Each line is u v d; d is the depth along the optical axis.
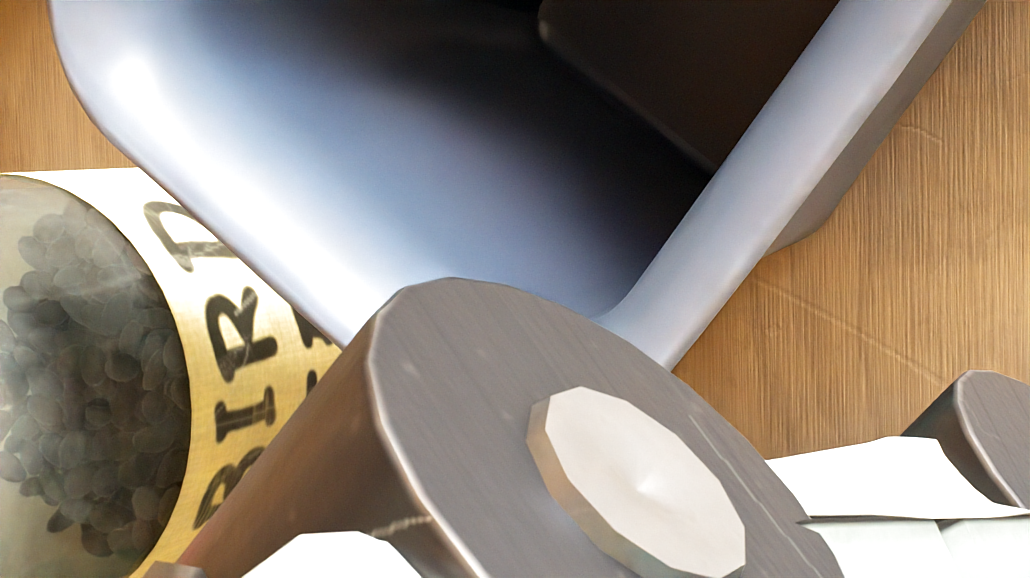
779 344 0.414
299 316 0.417
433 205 0.328
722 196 0.278
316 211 0.311
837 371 0.408
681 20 0.413
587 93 0.416
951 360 0.397
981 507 0.060
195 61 0.326
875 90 0.258
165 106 0.318
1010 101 0.387
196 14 0.331
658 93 0.417
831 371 0.409
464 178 0.341
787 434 0.414
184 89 0.321
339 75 0.352
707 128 0.413
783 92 0.277
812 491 0.056
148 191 0.408
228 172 0.312
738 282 0.270
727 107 0.410
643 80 0.418
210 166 0.312
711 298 0.271
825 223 0.407
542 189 0.355
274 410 0.406
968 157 0.392
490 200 0.340
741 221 0.271
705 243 0.276
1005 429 0.065
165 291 0.379
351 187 0.318
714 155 0.412
